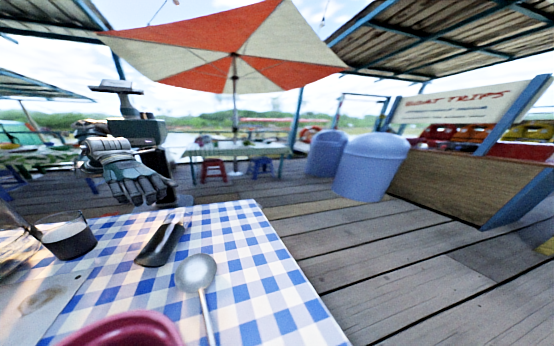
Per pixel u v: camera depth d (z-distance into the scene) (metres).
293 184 1.861
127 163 0.307
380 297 0.643
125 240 0.340
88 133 0.608
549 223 1.150
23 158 1.230
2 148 1.435
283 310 0.214
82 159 0.533
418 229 1.084
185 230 0.374
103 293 0.234
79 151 1.405
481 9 1.487
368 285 0.691
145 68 1.464
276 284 0.249
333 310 0.596
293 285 0.248
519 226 1.112
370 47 2.126
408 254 0.860
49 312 0.208
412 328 0.545
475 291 0.670
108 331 0.146
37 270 0.269
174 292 0.236
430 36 1.802
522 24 1.689
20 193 1.556
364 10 1.482
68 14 1.516
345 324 0.555
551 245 0.844
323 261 0.810
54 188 1.683
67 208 1.292
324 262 0.804
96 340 0.142
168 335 0.145
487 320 0.570
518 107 0.887
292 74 1.738
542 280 0.720
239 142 2.236
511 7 1.424
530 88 0.849
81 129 0.623
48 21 1.569
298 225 1.101
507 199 0.946
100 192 1.595
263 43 1.151
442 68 2.805
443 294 0.657
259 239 0.347
